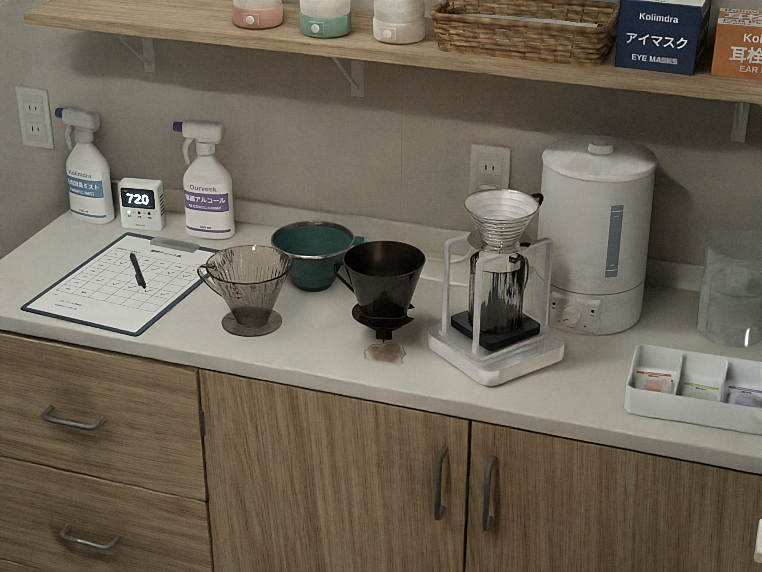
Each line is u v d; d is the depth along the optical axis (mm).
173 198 2389
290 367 1905
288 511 2035
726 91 1773
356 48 1929
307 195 2308
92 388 2058
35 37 2349
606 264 1931
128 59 2304
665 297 2107
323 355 1936
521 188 2162
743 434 1752
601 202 1885
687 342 1975
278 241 2128
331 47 1941
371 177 2248
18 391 2116
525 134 2116
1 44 2380
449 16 1872
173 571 2187
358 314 1948
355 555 2030
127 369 2015
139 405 2040
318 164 2271
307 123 2242
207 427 2012
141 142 2375
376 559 2019
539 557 1910
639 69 1839
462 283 2137
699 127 2014
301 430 1952
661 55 1818
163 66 2286
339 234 2153
